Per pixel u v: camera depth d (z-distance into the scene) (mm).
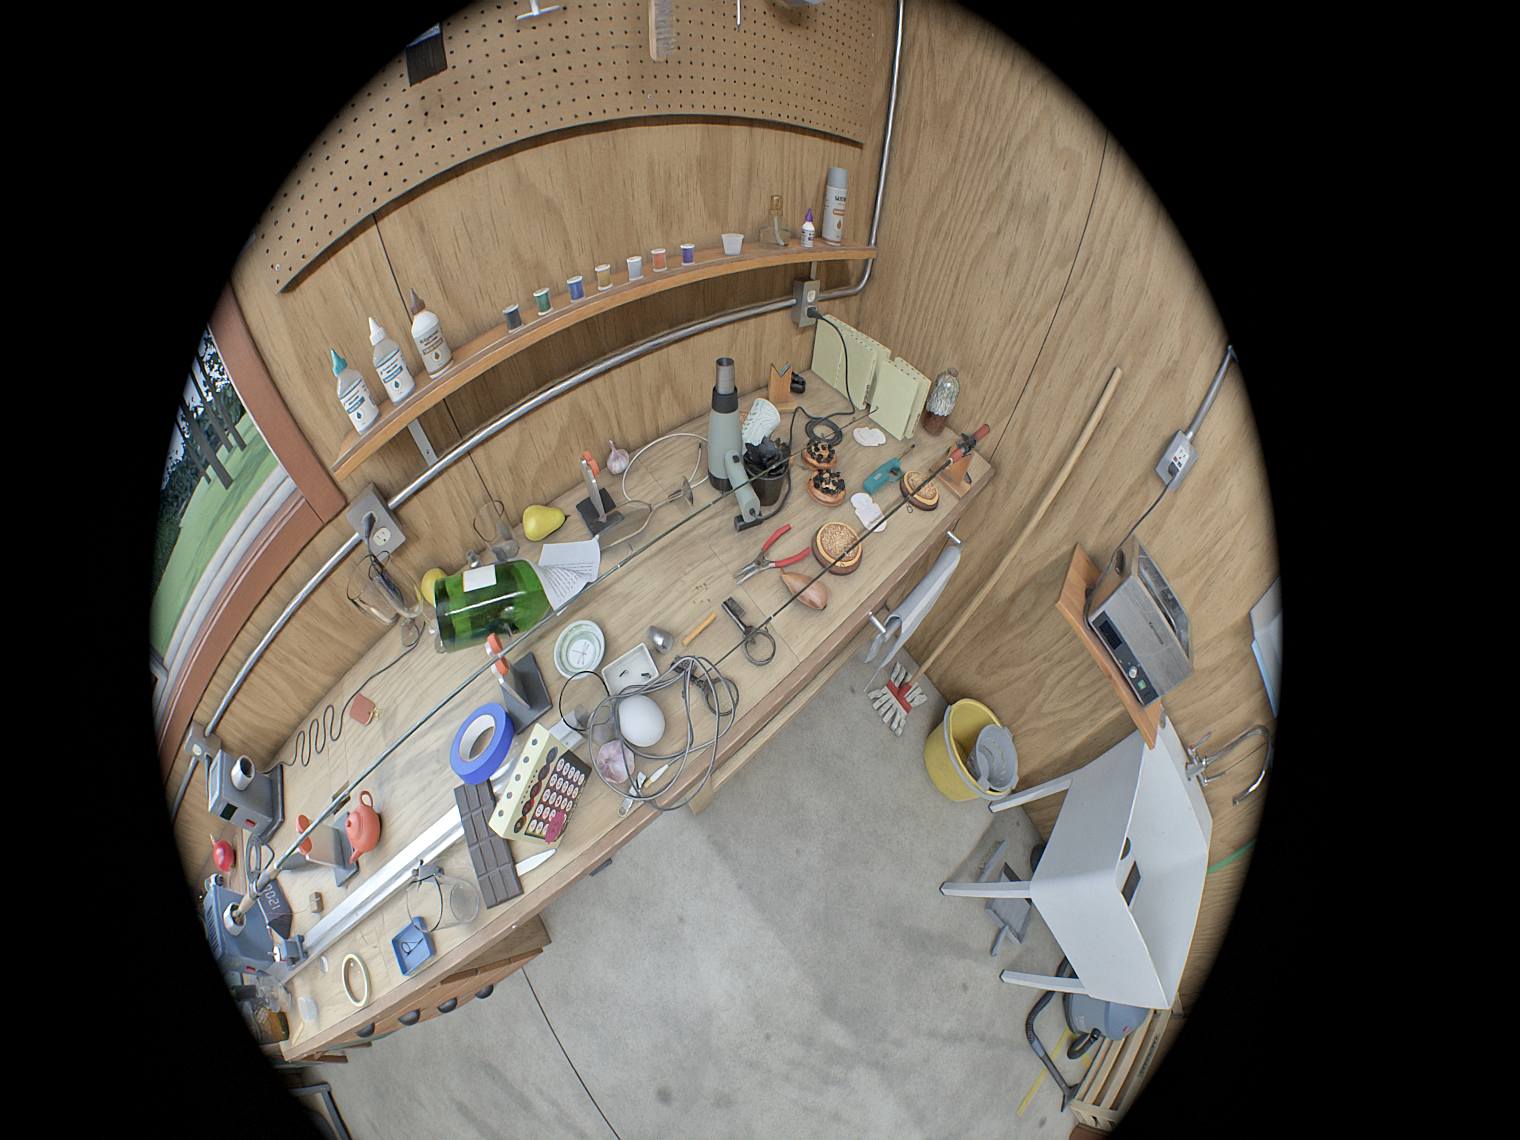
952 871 1179
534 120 269
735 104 386
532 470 709
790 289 806
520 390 583
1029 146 299
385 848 446
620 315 614
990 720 1209
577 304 451
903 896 1159
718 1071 909
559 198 395
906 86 409
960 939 1053
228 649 308
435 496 579
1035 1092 641
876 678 1562
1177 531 415
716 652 616
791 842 1279
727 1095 865
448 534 646
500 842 457
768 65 337
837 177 552
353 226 202
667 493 786
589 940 1115
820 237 731
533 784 381
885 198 692
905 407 822
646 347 678
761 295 774
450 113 187
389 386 354
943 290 733
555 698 581
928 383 764
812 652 615
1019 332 615
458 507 631
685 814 1332
